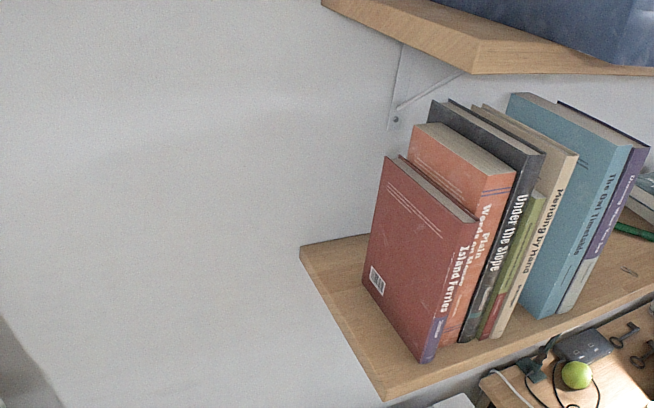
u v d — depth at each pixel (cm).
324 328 75.2
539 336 53.9
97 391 61.0
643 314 132.3
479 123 44.8
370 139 58.5
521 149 40.1
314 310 71.7
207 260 57.5
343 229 65.1
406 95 56.6
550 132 49.9
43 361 54.5
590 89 72.5
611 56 26.3
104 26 39.0
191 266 56.9
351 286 56.8
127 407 65.2
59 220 46.4
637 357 115.8
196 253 56.2
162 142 47.0
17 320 50.0
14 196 43.0
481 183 38.6
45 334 52.7
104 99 42.3
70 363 56.5
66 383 57.9
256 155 52.5
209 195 52.6
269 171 54.4
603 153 44.4
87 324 54.6
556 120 49.0
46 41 37.5
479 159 40.4
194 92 45.7
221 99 47.3
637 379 110.2
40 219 45.4
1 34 35.6
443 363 48.1
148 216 50.7
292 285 66.6
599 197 46.3
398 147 61.3
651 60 27.8
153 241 52.7
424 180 44.8
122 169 46.6
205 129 48.2
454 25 30.7
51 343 53.7
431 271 43.3
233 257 59.0
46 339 53.1
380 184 49.8
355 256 62.1
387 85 55.3
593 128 46.3
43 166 42.9
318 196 59.8
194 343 64.2
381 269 52.3
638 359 115.6
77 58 39.4
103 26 39.0
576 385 103.5
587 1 27.2
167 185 49.7
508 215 41.7
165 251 54.1
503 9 33.8
